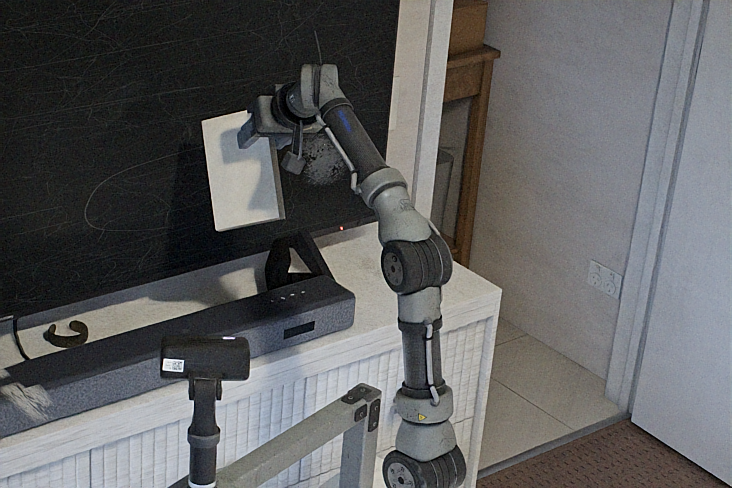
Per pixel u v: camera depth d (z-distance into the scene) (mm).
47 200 2468
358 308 2793
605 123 4272
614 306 4433
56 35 2351
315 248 2838
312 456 2798
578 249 4477
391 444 2923
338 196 2865
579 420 4342
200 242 2704
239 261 2901
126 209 2573
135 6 2416
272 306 2623
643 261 4207
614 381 4410
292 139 2331
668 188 4060
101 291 2615
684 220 4002
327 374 2726
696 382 4114
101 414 2429
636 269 4233
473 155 4622
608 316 4461
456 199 4804
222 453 2645
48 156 2434
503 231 4688
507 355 4608
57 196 2477
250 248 2784
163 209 2622
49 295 2550
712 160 3881
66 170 2466
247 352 1727
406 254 2128
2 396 2317
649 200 4133
